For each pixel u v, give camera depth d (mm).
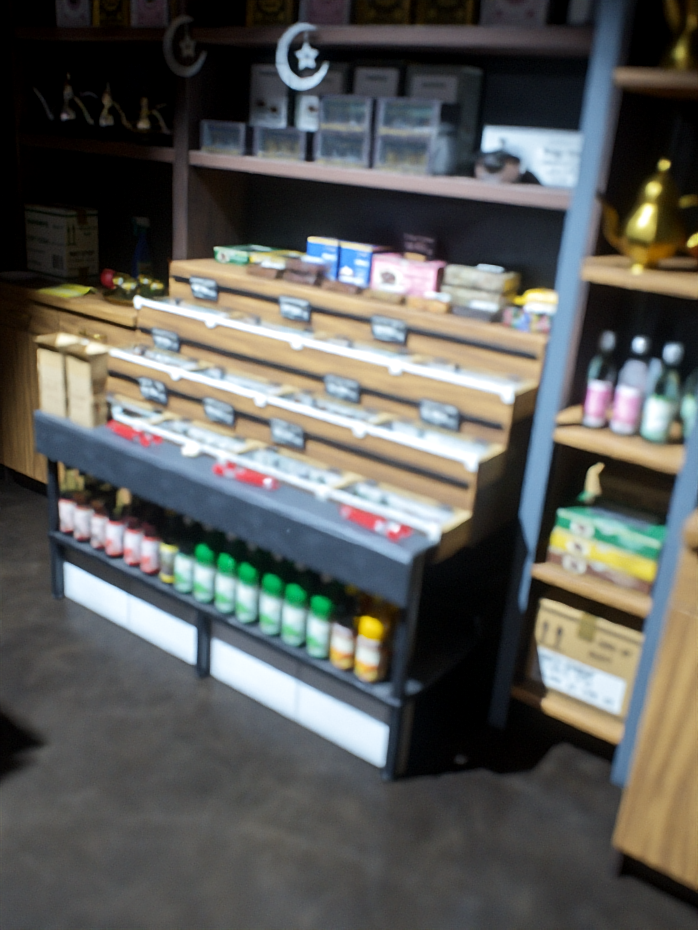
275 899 1913
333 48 2766
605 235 2292
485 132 2545
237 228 3282
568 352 2356
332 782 2268
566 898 1974
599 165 2191
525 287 2723
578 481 2645
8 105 3482
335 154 2689
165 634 2760
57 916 1832
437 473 2237
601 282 2359
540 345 2323
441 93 2598
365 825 2137
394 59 2662
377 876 1993
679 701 1817
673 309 2491
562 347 2139
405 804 2214
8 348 3590
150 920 1840
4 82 3463
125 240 3737
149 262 3623
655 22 2182
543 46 2243
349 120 2623
